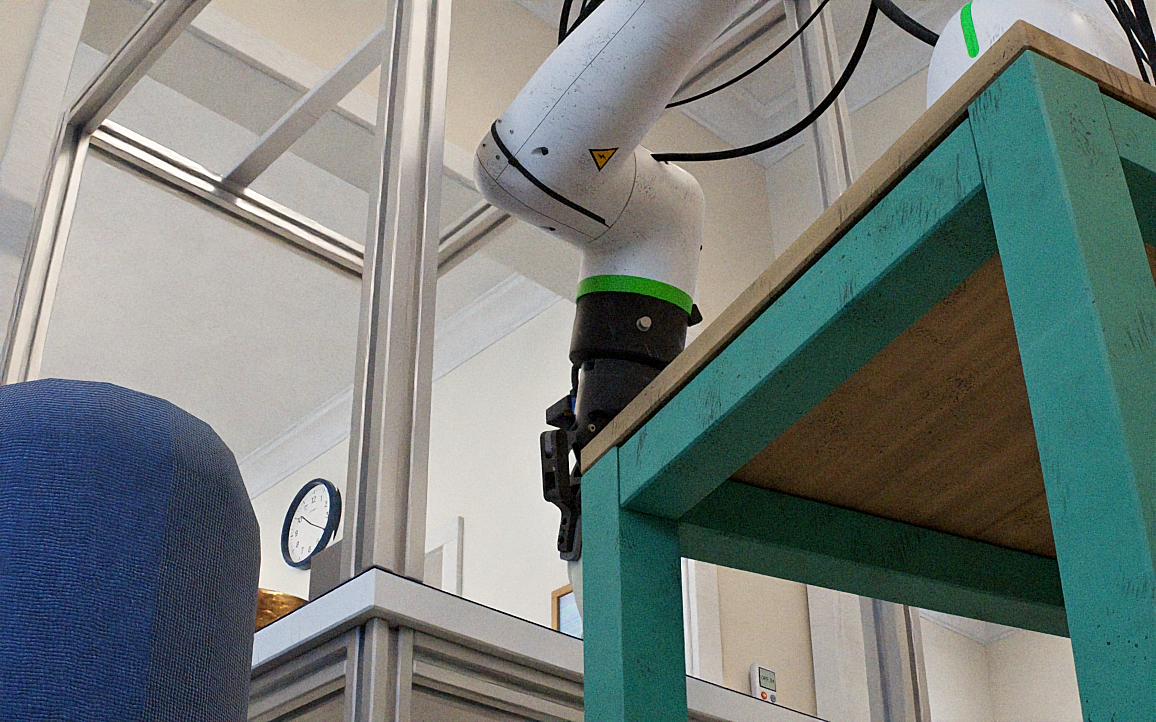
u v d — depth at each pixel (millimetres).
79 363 4345
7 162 1988
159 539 497
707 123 3388
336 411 4536
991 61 546
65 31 2154
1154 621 409
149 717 467
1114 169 515
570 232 1276
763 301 665
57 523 483
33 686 452
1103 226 492
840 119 1648
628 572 732
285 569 4535
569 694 1014
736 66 3341
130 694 465
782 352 642
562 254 2865
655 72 1187
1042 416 477
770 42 3276
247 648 528
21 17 2126
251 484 4868
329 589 965
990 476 802
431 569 4027
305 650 976
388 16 1222
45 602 468
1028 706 5721
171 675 481
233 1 2466
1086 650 431
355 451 999
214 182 2081
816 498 820
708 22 1171
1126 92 549
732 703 1109
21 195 1984
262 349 4291
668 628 727
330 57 2583
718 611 2681
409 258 1067
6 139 2024
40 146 2040
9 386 529
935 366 708
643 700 699
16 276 1928
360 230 3835
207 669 495
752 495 797
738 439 693
